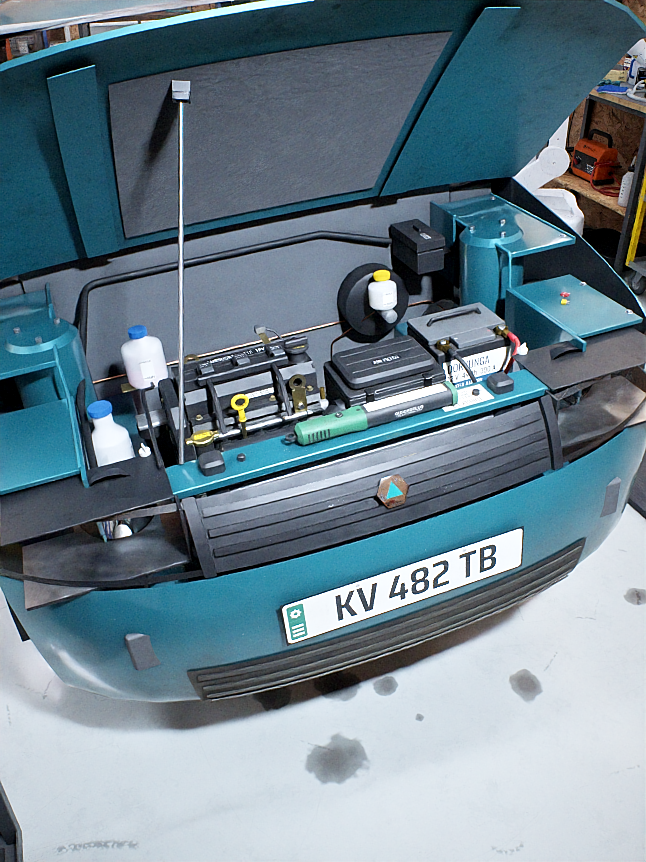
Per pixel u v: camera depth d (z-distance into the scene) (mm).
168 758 1890
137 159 1594
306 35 1349
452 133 1901
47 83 1250
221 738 1938
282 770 1867
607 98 4001
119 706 2011
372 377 1740
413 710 2010
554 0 1425
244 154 1712
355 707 2017
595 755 1902
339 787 1832
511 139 1995
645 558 2478
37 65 1179
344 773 1862
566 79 1750
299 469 1548
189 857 1691
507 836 1734
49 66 1201
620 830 1744
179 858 1688
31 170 1505
